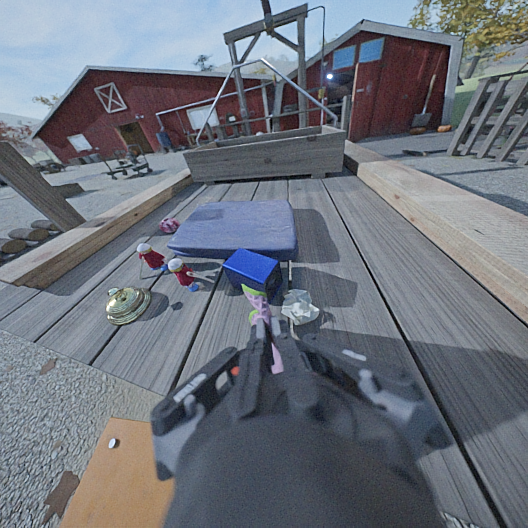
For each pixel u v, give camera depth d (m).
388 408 0.073
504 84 1.629
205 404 0.095
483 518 0.143
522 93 1.528
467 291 0.300
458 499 0.151
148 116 8.900
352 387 0.092
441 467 0.165
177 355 0.283
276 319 0.156
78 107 9.572
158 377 0.261
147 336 0.319
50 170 9.272
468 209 0.396
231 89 7.266
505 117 1.644
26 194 0.574
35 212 2.999
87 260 0.570
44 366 0.757
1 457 0.542
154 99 8.293
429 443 0.069
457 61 3.129
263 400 0.082
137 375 0.268
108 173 4.389
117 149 10.651
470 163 1.951
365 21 3.101
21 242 1.772
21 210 3.279
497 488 0.152
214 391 0.100
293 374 0.087
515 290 0.259
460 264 0.344
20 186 0.562
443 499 0.152
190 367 0.266
